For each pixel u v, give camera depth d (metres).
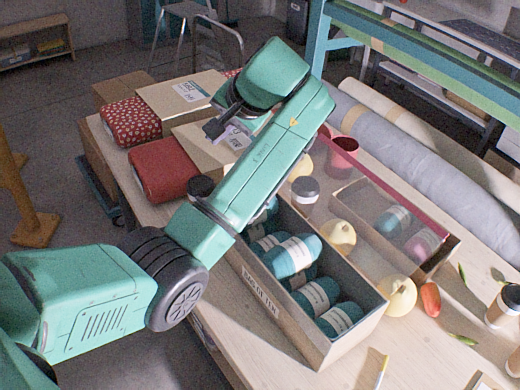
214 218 0.412
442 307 0.752
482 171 1.220
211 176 0.915
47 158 2.309
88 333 0.271
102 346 1.447
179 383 1.381
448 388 0.614
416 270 0.775
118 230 1.939
